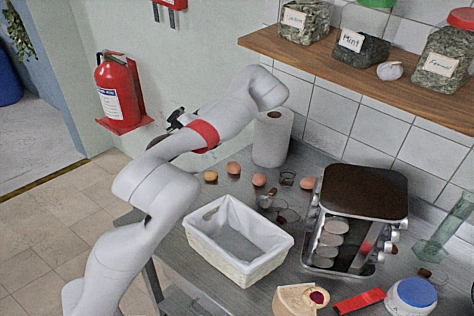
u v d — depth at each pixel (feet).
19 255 7.077
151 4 5.207
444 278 3.818
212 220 3.941
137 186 2.032
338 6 3.529
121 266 2.397
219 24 4.630
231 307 3.593
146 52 5.956
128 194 2.058
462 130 2.682
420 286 3.414
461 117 2.721
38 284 6.685
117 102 6.428
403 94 2.909
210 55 5.060
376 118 3.982
